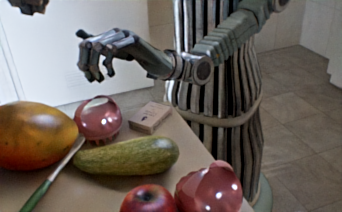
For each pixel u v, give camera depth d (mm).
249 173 1130
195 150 582
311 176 1686
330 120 2072
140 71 2461
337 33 2235
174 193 457
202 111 1038
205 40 765
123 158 505
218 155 1058
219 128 1018
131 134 632
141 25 2293
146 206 401
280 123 2076
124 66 2403
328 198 1562
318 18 2795
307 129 2010
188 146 592
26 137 503
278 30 2929
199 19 907
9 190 527
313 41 2908
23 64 2180
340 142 1892
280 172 1722
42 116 522
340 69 2282
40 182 538
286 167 1750
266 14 813
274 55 2914
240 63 957
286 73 2622
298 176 1691
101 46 576
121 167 508
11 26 2047
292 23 2944
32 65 2201
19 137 501
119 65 2388
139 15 2255
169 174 536
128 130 643
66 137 538
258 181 1230
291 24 2945
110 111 616
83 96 2420
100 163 517
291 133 1987
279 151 1858
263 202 1259
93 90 2421
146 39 2354
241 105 985
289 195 1591
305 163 1767
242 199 438
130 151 504
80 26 2172
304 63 2749
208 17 891
